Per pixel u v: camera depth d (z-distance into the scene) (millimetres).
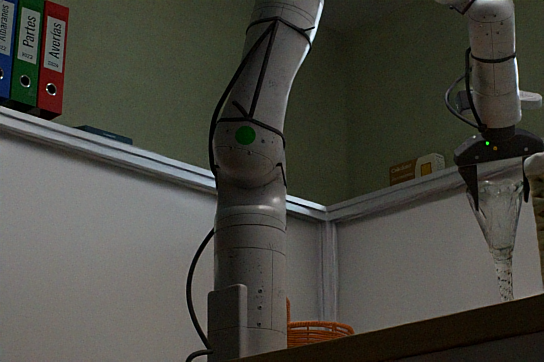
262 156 1403
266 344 1339
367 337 1167
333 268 2896
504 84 1645
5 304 2210
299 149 3955
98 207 2443
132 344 2417
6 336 2193
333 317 2857
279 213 1411
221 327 1357
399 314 2720
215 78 3752
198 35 3747
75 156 2431
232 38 3858
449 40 3868
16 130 2296
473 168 1729
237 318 1339
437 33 3918
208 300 1386
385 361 1156
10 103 2874
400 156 3927
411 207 2769
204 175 2648
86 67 3378
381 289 2780
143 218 2528
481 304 2547
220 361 1344
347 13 4135
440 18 3923
